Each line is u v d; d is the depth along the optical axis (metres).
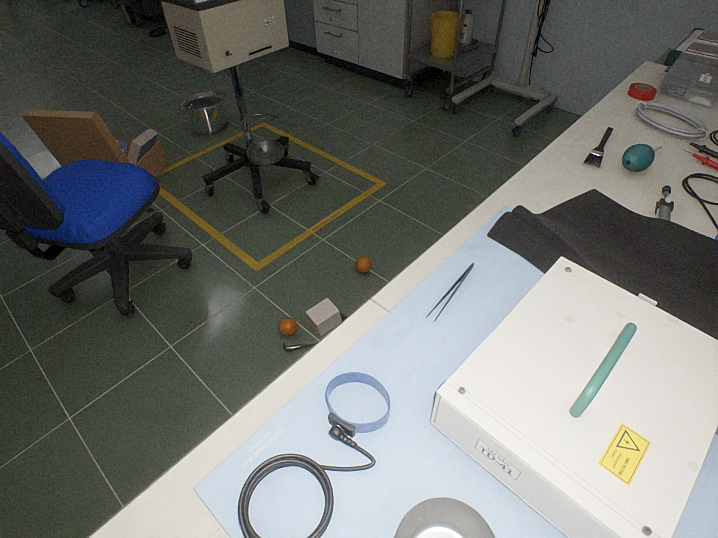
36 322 1.688
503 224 0.651
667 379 0.400
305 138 2.673
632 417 0.374
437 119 2.819
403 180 2.331
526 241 0.626
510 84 2.909
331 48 3.338
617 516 0.318
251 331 1.645
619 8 2.351
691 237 0.608
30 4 5.615
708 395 0.386
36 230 1.443
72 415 1.407
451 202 2.187
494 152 2.520
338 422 0.437
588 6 2.455
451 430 0.419
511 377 0.407
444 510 0.370
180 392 1.466
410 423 0.454
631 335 0.397
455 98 2.784
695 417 0.372
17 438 1.347
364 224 2.077
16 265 1.926
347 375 0.478
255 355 1.569
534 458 0.353
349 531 0.382
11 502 1.206
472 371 0.413
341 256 1.925
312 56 3.683
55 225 1.283
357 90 3.161
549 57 2.776
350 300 1.745
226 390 1.470
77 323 1.683
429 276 0.604
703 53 1.197
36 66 3.795
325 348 0.525
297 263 1.899
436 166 2.423
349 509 0.396
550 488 0.344
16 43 4.348
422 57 2.812
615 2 2.348
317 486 0.411
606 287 0.484
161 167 2.440
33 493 1.226
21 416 1.402
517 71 2.980
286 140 2.435
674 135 0.880
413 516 0.360
